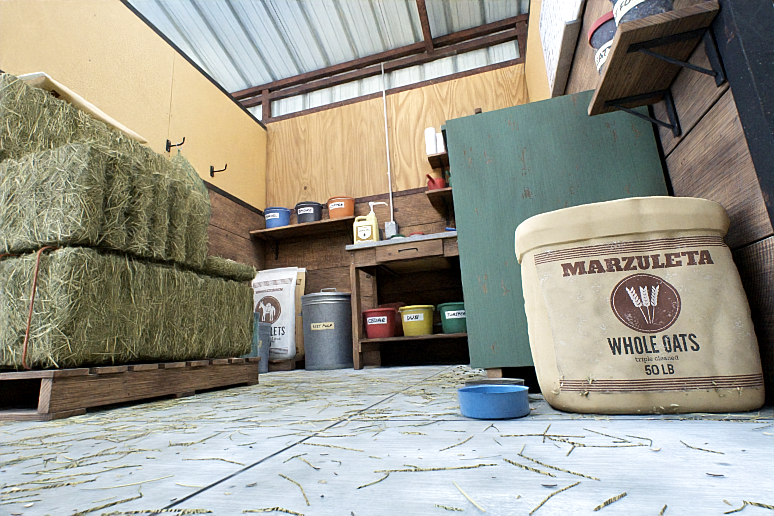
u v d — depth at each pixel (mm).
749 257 729
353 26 3638
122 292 1273
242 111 3667
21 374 1058
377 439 603
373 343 2933
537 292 787
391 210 3448
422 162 3475
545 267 767
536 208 1076
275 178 3905
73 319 1109
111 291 1223
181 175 2205
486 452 499
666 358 674
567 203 1055
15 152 1418
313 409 954
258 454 553
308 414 882
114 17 2439
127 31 2521
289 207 3787
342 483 413
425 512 330
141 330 1308
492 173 1132
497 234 1092
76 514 364
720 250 703
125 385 1222
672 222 706
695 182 884
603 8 1324
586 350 711
